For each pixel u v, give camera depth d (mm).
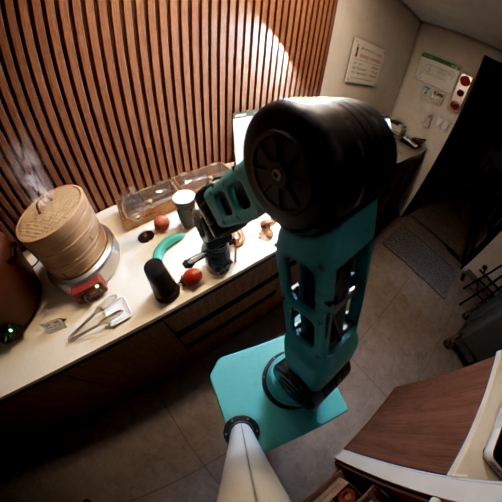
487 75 1975
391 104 1840
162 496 702
